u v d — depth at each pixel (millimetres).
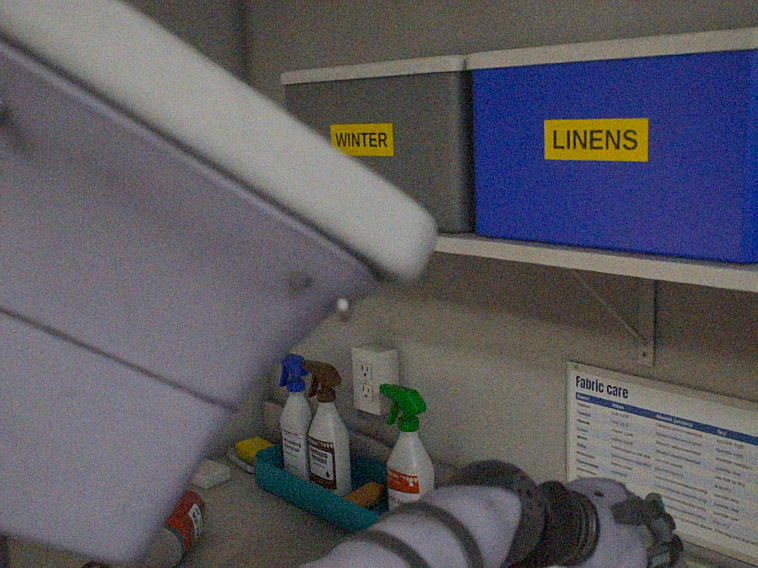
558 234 907
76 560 1385
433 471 1400
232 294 327
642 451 1175
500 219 963
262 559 1367
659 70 790
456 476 616
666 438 1143
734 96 742
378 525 511
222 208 286
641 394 1161
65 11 238
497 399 1367
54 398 336
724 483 1090
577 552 649
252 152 276
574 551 647
